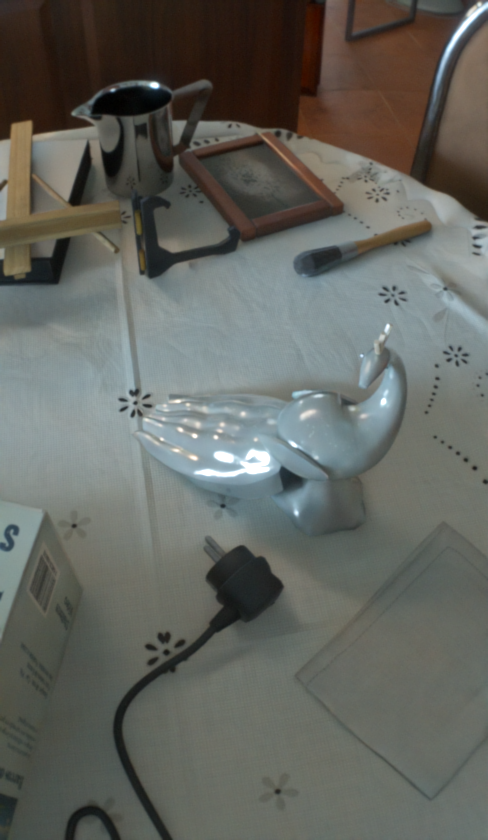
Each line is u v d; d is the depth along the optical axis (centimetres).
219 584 44.3
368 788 39.0
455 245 68.8
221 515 50.5
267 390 57.2
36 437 54.3
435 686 42.7
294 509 49.8
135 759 40.1
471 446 53.9
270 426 47.2
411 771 39.1
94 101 66.1
